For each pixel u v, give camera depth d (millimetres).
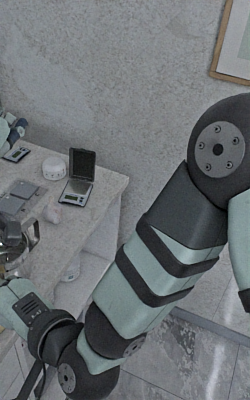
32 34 1147
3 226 419
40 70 1218
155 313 334
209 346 1659
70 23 1073
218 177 248
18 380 849
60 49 1139
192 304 1662
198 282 1551
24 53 1203
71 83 1199
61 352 407
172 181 290
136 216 1459
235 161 238
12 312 462
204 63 986
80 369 376
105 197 1008
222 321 1649
